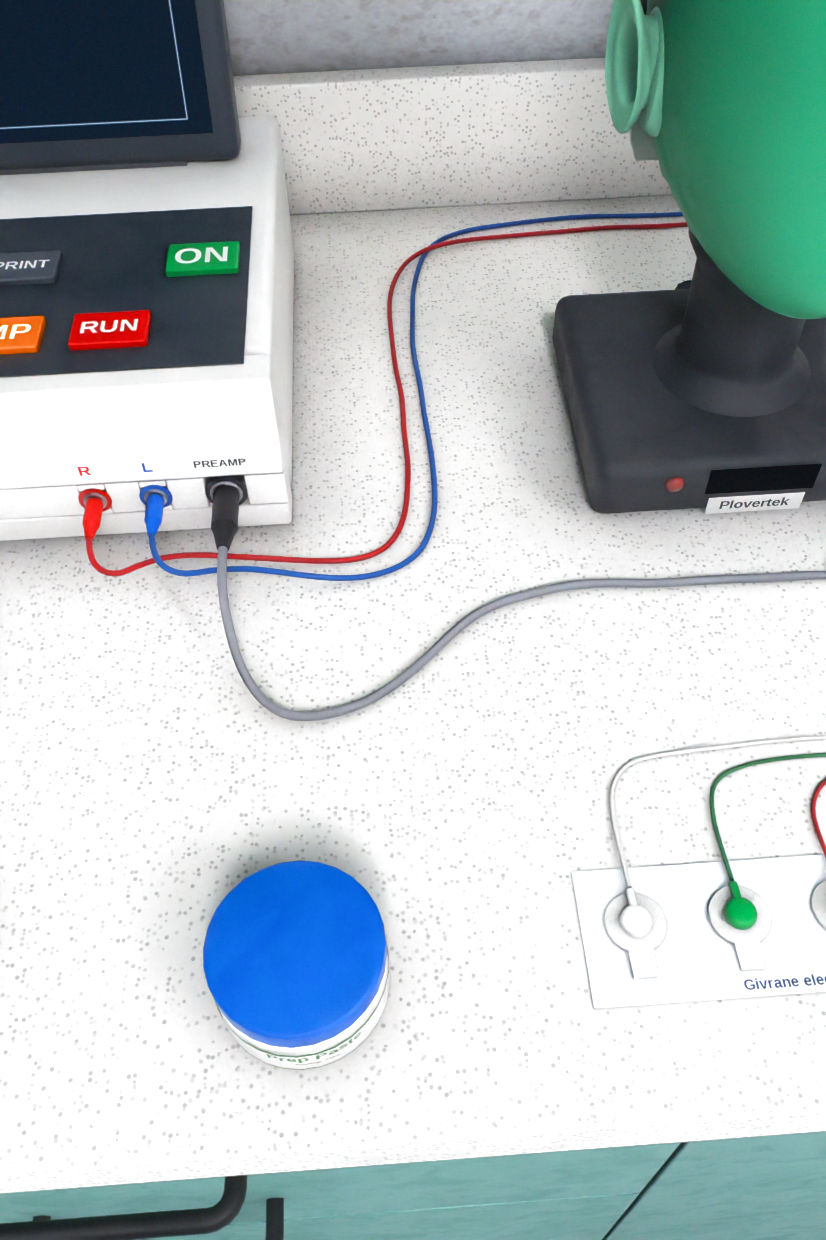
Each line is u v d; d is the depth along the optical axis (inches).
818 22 14.07
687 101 16.42
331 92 26.62
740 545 21.54
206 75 22.16
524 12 26.20
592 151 28.30
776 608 20.54
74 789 18.39
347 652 20.08
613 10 17.86
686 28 15.97
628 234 28.37
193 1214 17.88
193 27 21.60
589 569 21.23
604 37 26.79
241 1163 15.18
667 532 21.80
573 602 20.72
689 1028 15.74
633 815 17.89
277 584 21.14
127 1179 15.53
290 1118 15.08
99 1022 15.95
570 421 23.90
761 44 14.66
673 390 22.04
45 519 21.06
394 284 26.98
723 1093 15.18
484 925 16.77
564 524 21.98
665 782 18.26
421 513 22.25
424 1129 14.96
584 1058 15.51
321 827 17.86
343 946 14.96
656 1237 31.71
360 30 26.28
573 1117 15.02
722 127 15.88
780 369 21.48
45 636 20.45
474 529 21.95
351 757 18.68
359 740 18.89
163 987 16.26
